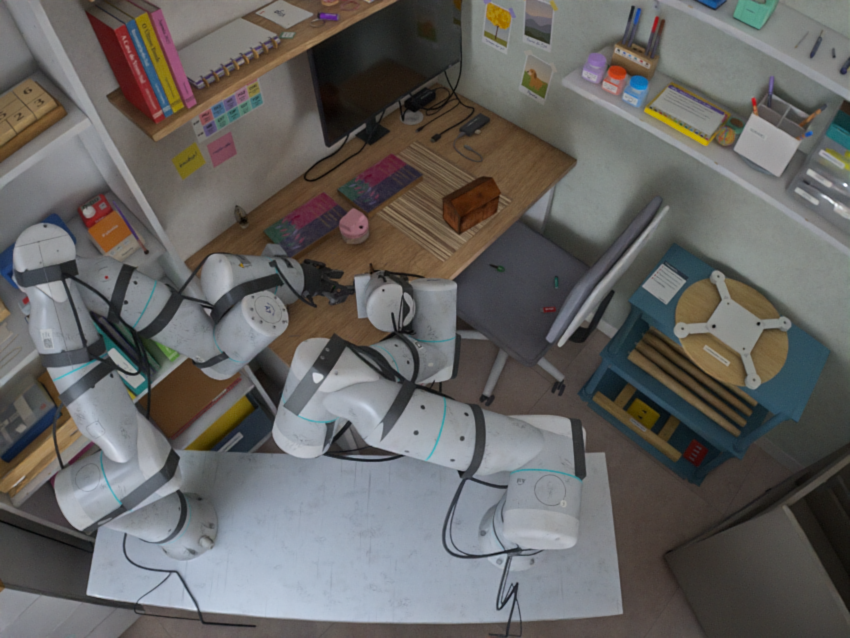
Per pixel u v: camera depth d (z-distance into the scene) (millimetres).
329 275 1294
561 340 1479
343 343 850
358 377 816
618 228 1782
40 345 797
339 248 1526
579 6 1332
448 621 1083
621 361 1743
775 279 1440
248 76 1060
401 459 1274
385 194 1594
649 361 1704
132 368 1208
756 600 1210
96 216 1107
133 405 885
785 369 1361
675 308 1469
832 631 950
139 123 993
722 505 1826
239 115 1366
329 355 813
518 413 2041
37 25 660
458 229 1528
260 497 1227
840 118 910
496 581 1125
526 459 852
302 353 805
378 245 1529
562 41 1447
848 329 1342
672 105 1193
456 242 1528
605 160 1631
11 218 1014
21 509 1148
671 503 1842
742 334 1390
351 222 1482
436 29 1476
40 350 802
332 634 1644
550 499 808
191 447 1667
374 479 1249
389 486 1240
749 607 1248
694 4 934
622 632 1621
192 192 1399
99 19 837
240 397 1646
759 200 1325
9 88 863
